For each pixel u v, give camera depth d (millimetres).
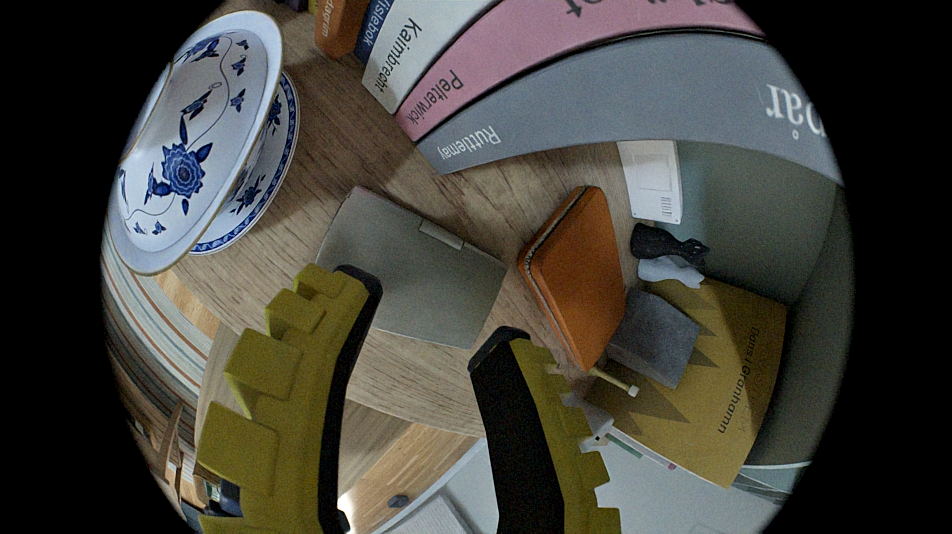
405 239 105
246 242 68
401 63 54
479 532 846
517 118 53
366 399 121
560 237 146
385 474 966
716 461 124
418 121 82
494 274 141
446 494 1137
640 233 259
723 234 223
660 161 176
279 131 54
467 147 79
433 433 1076
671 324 254
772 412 92
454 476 1214
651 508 504
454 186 120
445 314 129
